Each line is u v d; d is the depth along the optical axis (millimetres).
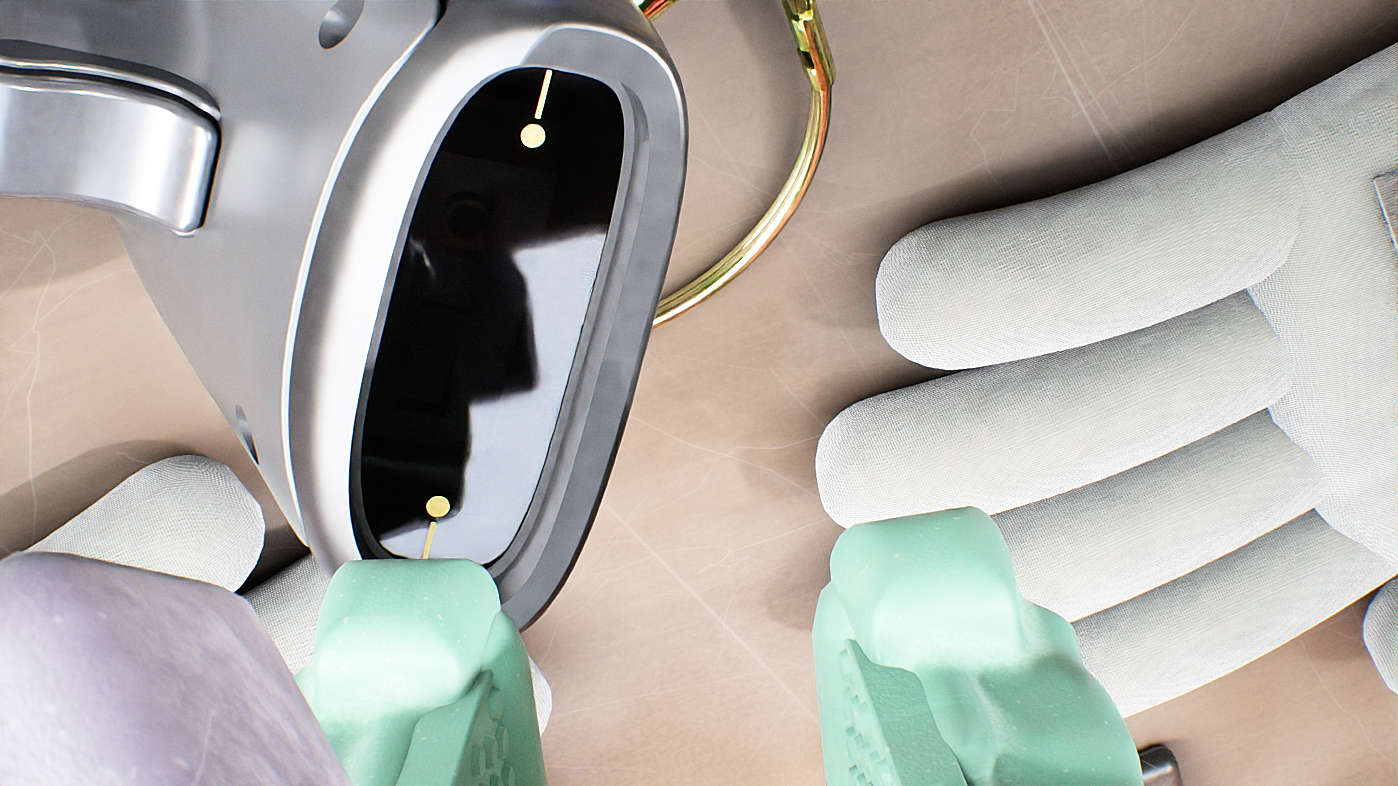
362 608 260
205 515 403
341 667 258
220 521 403
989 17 408
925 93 413
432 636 257
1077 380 425
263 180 305
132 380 408
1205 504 441
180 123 314
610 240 296
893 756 245
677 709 472
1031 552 442
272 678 134
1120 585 445
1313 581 456
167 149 316
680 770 481
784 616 466
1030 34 411
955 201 425
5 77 309
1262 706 506
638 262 293
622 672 464
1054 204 413
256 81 309
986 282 409
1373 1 423
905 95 412
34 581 118
